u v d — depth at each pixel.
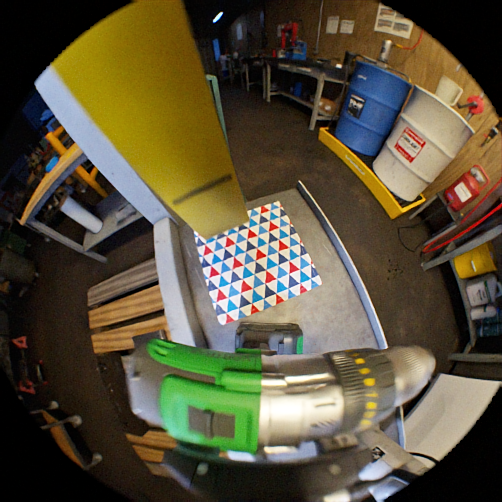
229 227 0.148
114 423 0.435
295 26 0.626
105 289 0.759
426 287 0.800
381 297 0.819
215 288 0.283
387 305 0.794
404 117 0.529
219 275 0.292
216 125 0.058
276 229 0.324
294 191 0.365
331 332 0.244
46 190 0.268
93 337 0.623
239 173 1.249
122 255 1.002
